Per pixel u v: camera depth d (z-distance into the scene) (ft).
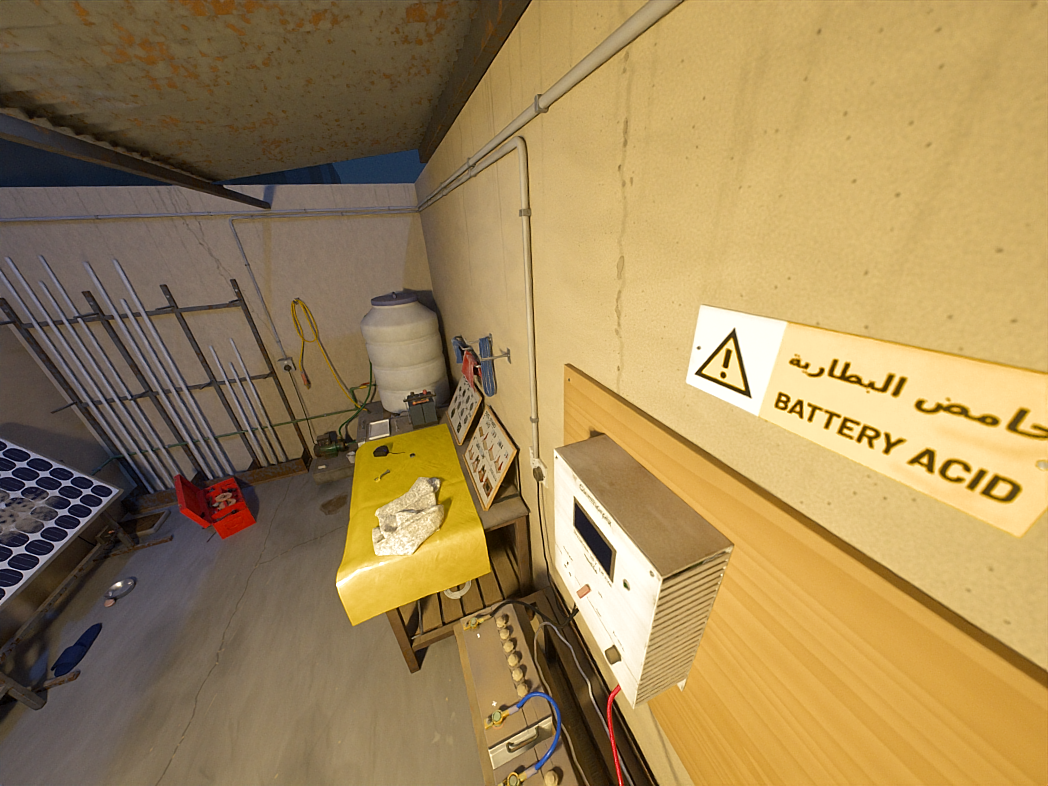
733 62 1.095
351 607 4.153
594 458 2.023
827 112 0.906
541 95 2.115
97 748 4.780
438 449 6.292
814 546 1.128
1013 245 0.684
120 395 8.495
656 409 1.814
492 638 3.345
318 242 8.675
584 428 2.537
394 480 5.552
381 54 2.835
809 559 1.153
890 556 0.987
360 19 2.356
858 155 0.868
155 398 8.706
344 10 2.275
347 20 2.336
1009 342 0.713
